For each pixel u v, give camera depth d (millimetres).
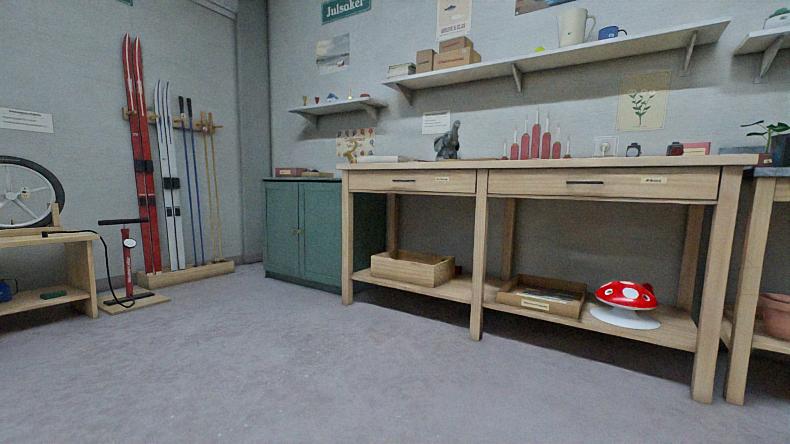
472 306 1703
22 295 1841
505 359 1530
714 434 1100
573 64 1880
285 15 3046
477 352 1588
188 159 2735
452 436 1054
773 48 1412
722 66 1584
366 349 1593
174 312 2000
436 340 1701
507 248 2101
